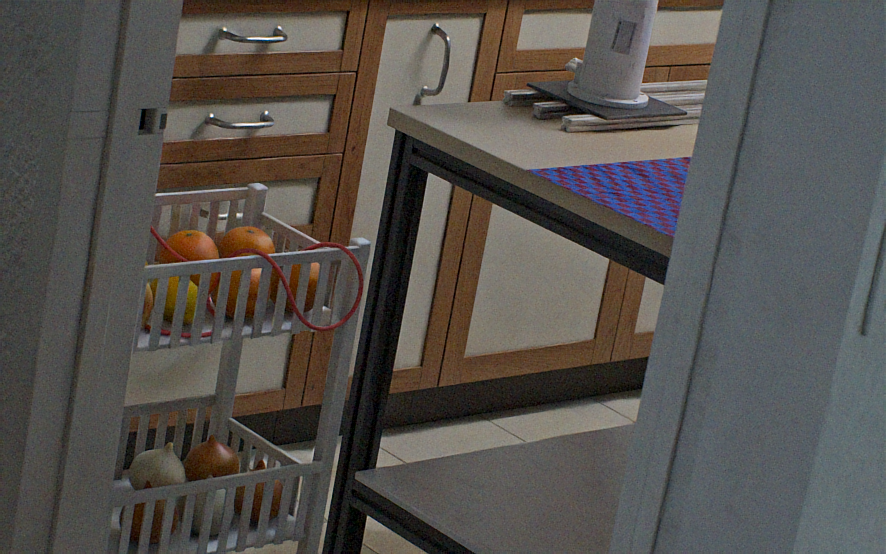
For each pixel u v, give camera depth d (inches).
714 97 85.97
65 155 114.09
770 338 85.29
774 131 84.46
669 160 153.61
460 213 186.77
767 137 84.69
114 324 119.12
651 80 195.13
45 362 117.29
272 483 133.25
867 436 85.84
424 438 192.51
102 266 116.90
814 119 83.20
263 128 172.39
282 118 173.16
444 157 151.85
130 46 113.73
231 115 170.24
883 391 85.55
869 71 81.44
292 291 131.64
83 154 114.68
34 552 120.72
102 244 116.47
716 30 198.35
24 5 115.74
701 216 86.82
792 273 84.38
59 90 113.94
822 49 82.74
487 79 183.92
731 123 85.52
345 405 189.29
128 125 115.13
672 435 88.60
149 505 128.29
